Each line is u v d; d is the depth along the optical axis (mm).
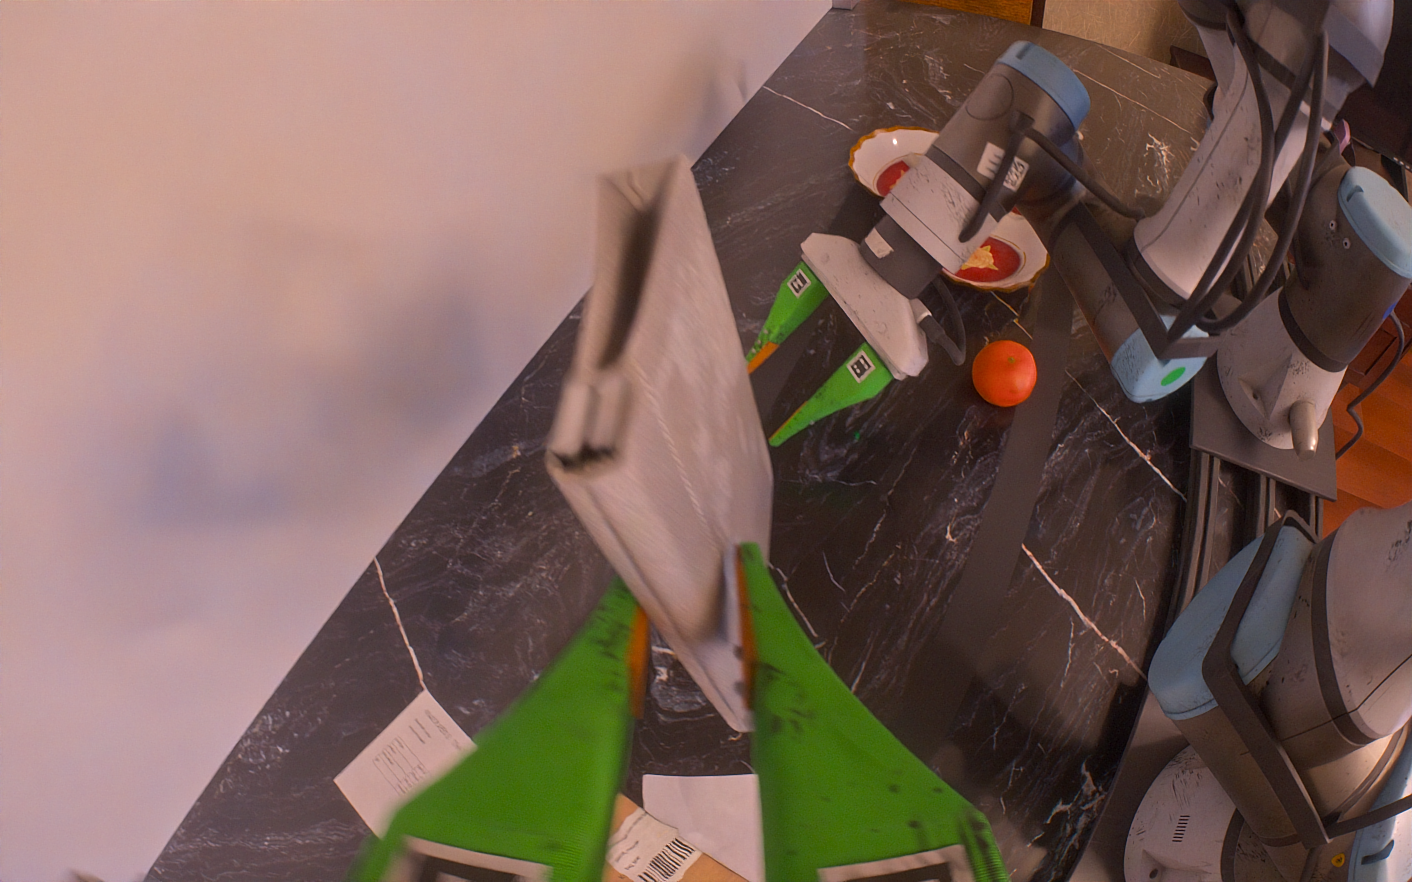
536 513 427
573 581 386
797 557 365
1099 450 348
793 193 601
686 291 115
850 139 644
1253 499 265
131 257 220
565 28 432
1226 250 164
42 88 154
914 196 305
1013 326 437
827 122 674
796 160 637
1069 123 259
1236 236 158
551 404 492
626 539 71
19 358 173
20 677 159
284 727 329
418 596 396
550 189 481
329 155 307
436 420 448
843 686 64
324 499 369
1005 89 269
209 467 285
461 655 360
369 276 358
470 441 483
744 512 141
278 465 330
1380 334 609
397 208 361
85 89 174
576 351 524
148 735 244
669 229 111
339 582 396
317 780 298
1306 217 215
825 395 349
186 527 275
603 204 127
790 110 706
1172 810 137
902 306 316
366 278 357
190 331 260
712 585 96
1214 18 187
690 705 314
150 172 218
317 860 251
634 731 308
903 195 312
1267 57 131
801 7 798
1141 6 956
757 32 703
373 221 348
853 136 646
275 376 315
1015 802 216
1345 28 84
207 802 277
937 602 319
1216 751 94
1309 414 226
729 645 100
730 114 708
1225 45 200
